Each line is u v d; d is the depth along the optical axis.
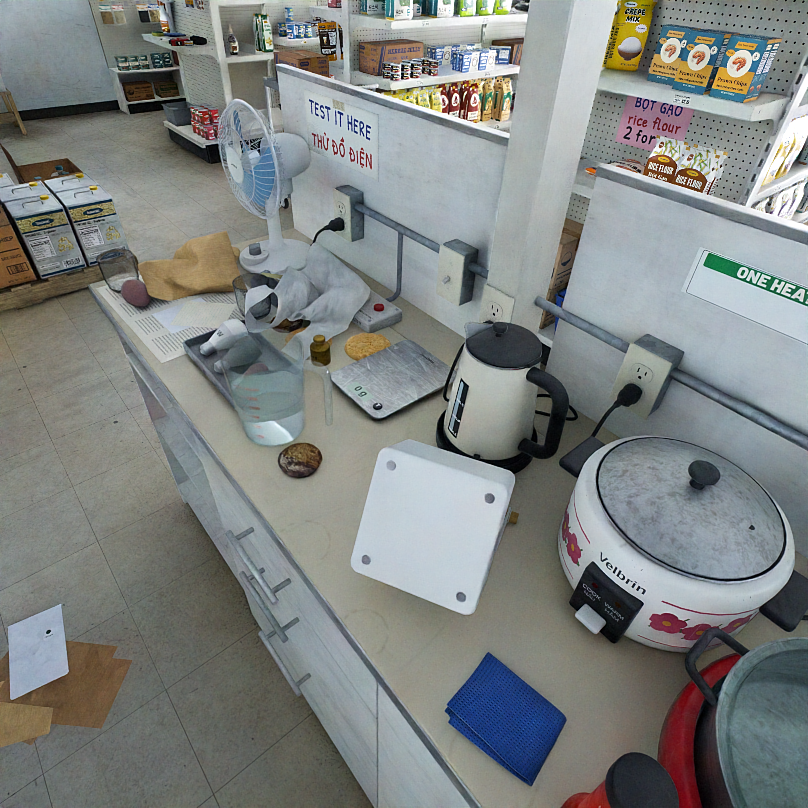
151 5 5.703
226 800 1.263
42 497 1.917
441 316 1.235
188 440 1.228
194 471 1.493
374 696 0.732
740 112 1.590
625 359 0.837
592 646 0.675
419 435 0.955
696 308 0.764
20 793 1.260
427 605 0.710
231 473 0.874
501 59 3.748
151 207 3.978
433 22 3.133
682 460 0.663
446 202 1.070
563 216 0.873
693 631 0.606
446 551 0.640
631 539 0.603
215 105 4.818
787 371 0.704
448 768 0.576
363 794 1.280
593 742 0.593
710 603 0.566
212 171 4.631
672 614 0.594
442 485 0.639
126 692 1.435
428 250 1.175
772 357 0.711
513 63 3.917
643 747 0.591
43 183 3.162
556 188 0.818
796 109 1.739
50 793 1.262
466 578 0.633
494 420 0.823
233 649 1.531
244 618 1.601
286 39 4.737
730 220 0.684
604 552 0.619
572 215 2.498
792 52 1.659
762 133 1.803
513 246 0.866
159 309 1.246
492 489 0.622
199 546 1.785
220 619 1.597
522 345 0.794
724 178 1.946
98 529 1.822
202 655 1.515
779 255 0.657
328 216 1.443
